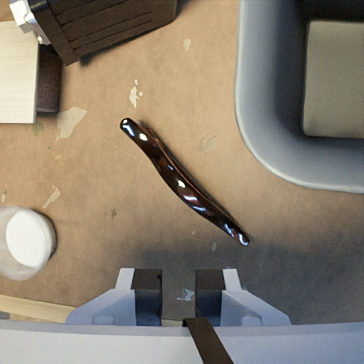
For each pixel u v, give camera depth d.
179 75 0.304
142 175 0.317
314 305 0.288
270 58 0.162
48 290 0.348
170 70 0.305
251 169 0.294
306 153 0.160
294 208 0.288
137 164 0.317
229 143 0.297
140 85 0.313
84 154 0.329
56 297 0.346
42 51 0.301
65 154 0.334
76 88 0.328
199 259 0.309
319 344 0.090
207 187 0.304
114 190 0.324
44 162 0.340
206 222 0.306
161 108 0.309
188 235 0.310
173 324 0.319
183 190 0.269
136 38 0.311
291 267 0.291
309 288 0.288
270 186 0.291
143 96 0.313
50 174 0.339
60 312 0.346
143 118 0.314
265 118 0.161
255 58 0.156
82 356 0.087
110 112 0.321
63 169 0.336
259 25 0.155
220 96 0.297
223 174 0.300
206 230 0.306
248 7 0.151
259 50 0.156
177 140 0.308
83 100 0.327
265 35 0.158
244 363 0.085
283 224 0.290
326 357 0.086
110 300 0.124
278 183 0.290
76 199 0.334
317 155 0.159
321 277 0.285
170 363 0.086
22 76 0.284
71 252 0.339
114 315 0.124
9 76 0.287
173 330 0.098
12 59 0.286
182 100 0.304
